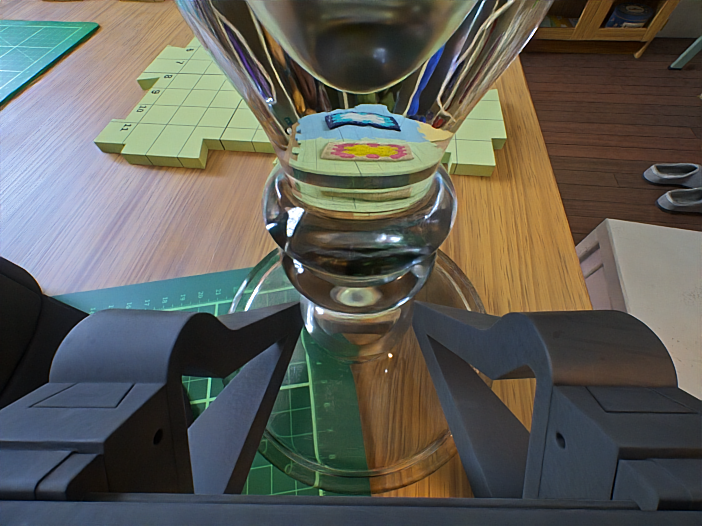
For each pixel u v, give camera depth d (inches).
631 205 45.12
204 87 10.64
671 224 43.06
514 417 3.14
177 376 1.98
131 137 9.31
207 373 2.41
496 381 5.65
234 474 2.75
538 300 6.44
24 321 4.88
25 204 8.54
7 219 8.27
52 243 7.78
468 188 8.19
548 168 8.46
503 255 7.05
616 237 10.22
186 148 8.93
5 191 8.85
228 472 2.71
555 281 6.66
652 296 9.08
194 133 9.29
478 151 8.36
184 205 8.28
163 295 6.76
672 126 54.00
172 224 7.95
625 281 9.37
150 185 8.74
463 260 7.03
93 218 8.17
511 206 7.80
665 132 53.21
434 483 4.89
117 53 13.07
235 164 9.06
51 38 13.84
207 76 11.02
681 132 53.05
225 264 7.23
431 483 4.89
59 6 16.13
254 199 8.29
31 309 5.15
